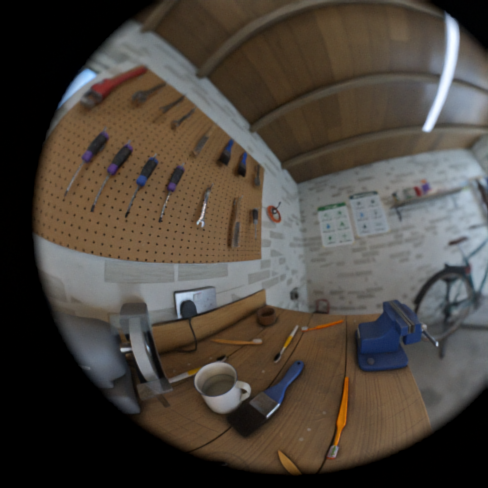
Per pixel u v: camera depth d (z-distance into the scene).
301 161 1.185
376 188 1.187
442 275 0.372
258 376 0.108
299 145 1.058
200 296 0.247
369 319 0.277
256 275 0.567
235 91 0.470
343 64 0.307
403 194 0.996
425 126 0.471
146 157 0.158
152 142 0.166
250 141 0.755
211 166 0.404
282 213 1.060
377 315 0.282
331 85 0.459
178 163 0.265
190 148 0.306
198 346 0.154
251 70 0.351
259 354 0.182
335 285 1.121
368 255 1.052
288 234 1.089
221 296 0.347
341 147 0.980
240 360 0.150
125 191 0.112
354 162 1.300
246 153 0.600
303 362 0.156
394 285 0.813
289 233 1.116
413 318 0.113
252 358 0.164
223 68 0.288
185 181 0.293
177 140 0.250
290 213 1.256
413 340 0.090
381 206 1.110
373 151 1.075
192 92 0.263
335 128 0.847
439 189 0.700
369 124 0.746
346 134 0.901
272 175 1.019
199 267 0.308
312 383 0.091
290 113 0.711
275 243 0.834
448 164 0.652
